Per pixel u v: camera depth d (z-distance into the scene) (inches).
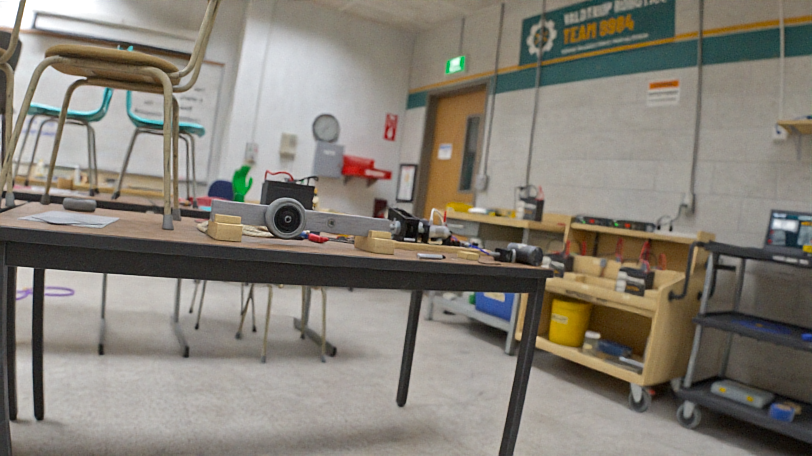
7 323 54.17
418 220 63.92
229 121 191.21
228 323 123.91
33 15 156.20
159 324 112.49
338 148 207.99
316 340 116.88
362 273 49.08
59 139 53.81
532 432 79.73
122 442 57.46
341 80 208.94
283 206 47.09
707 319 82.12
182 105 188.84
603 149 132.05
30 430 54.07
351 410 81.35
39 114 82.44
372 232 52.66
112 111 175.81
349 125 213.13
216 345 104.70
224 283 175.51
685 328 96.63
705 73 105.56
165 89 46.10
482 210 146.60
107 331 99.94
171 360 90.66
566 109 144.66
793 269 85.57
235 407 75.27
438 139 209.11
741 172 97.31
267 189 69.23
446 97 206.49
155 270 39.52
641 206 120.34
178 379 82.16
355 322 145.55
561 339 117.13
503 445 62.82
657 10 117.15
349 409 81.66
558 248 143.73
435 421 80.93
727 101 100.60
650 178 118.48
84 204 53.04
